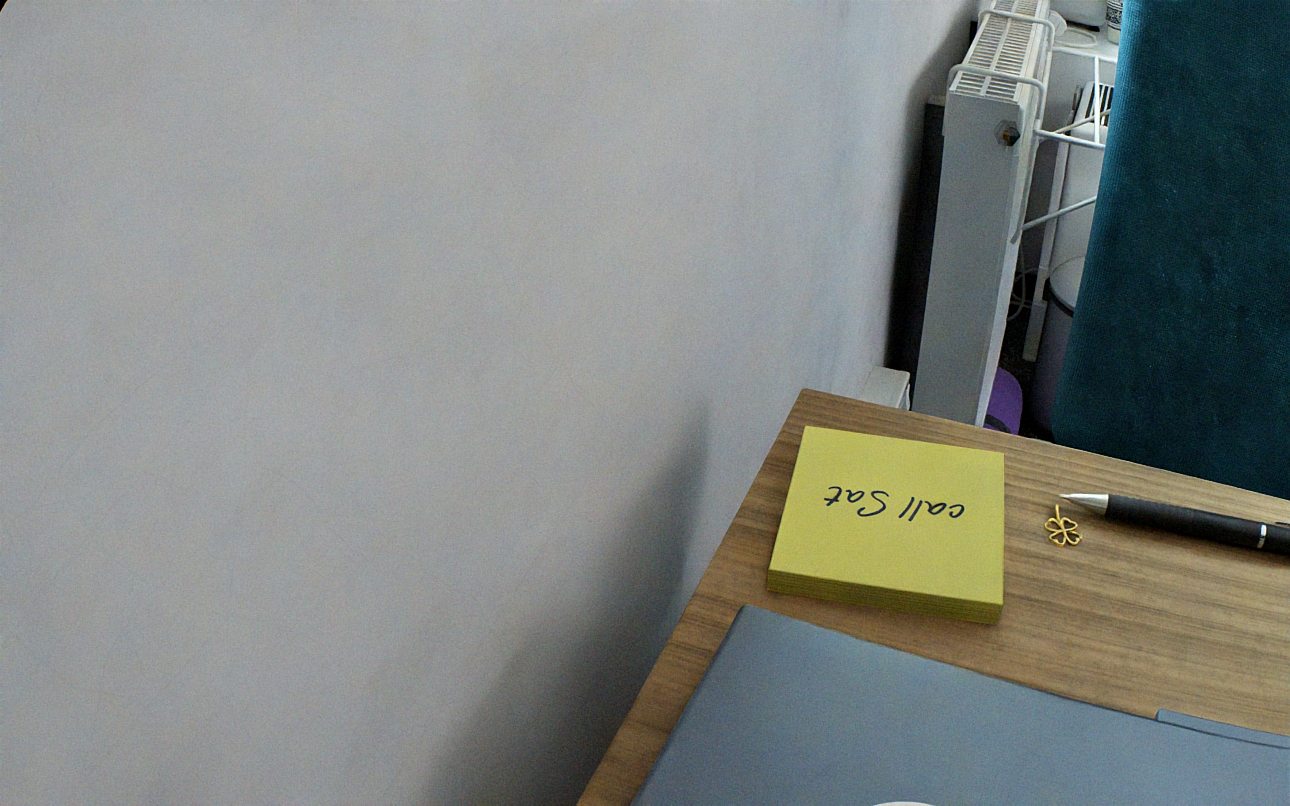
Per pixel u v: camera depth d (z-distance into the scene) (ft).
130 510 0.464
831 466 1.129
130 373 0.447
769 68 1.315
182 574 0.509
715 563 1.057
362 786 0.730
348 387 0.626
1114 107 1.671
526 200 0.789
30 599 0.401
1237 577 0.987
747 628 0.884
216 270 0.491
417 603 0.763
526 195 0.787
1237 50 1.439
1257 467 1.789
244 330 0.523
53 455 0.407
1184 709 0.853
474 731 0.903
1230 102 1.497
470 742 0.899
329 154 0.555
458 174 0.689
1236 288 1.656
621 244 0.985
